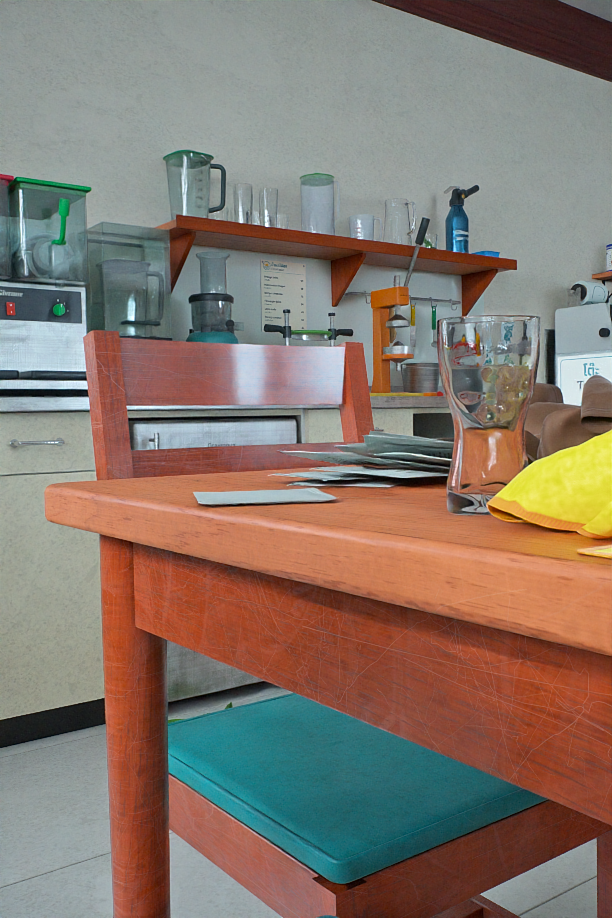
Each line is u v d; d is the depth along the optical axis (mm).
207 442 2418
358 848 708
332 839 720
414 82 3594
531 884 1497
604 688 317
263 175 3179
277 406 2516
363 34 3433
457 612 314
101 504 568
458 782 827
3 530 2098
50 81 2717
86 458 2215
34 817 1786
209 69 3040
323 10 3318
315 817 757
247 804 791
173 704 2482
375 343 3330
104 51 2817
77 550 2206
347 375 1244
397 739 942
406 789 814
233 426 2465
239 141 3117
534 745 344
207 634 552
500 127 3897
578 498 330
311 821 750
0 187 2195
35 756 2113
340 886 700
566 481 332
